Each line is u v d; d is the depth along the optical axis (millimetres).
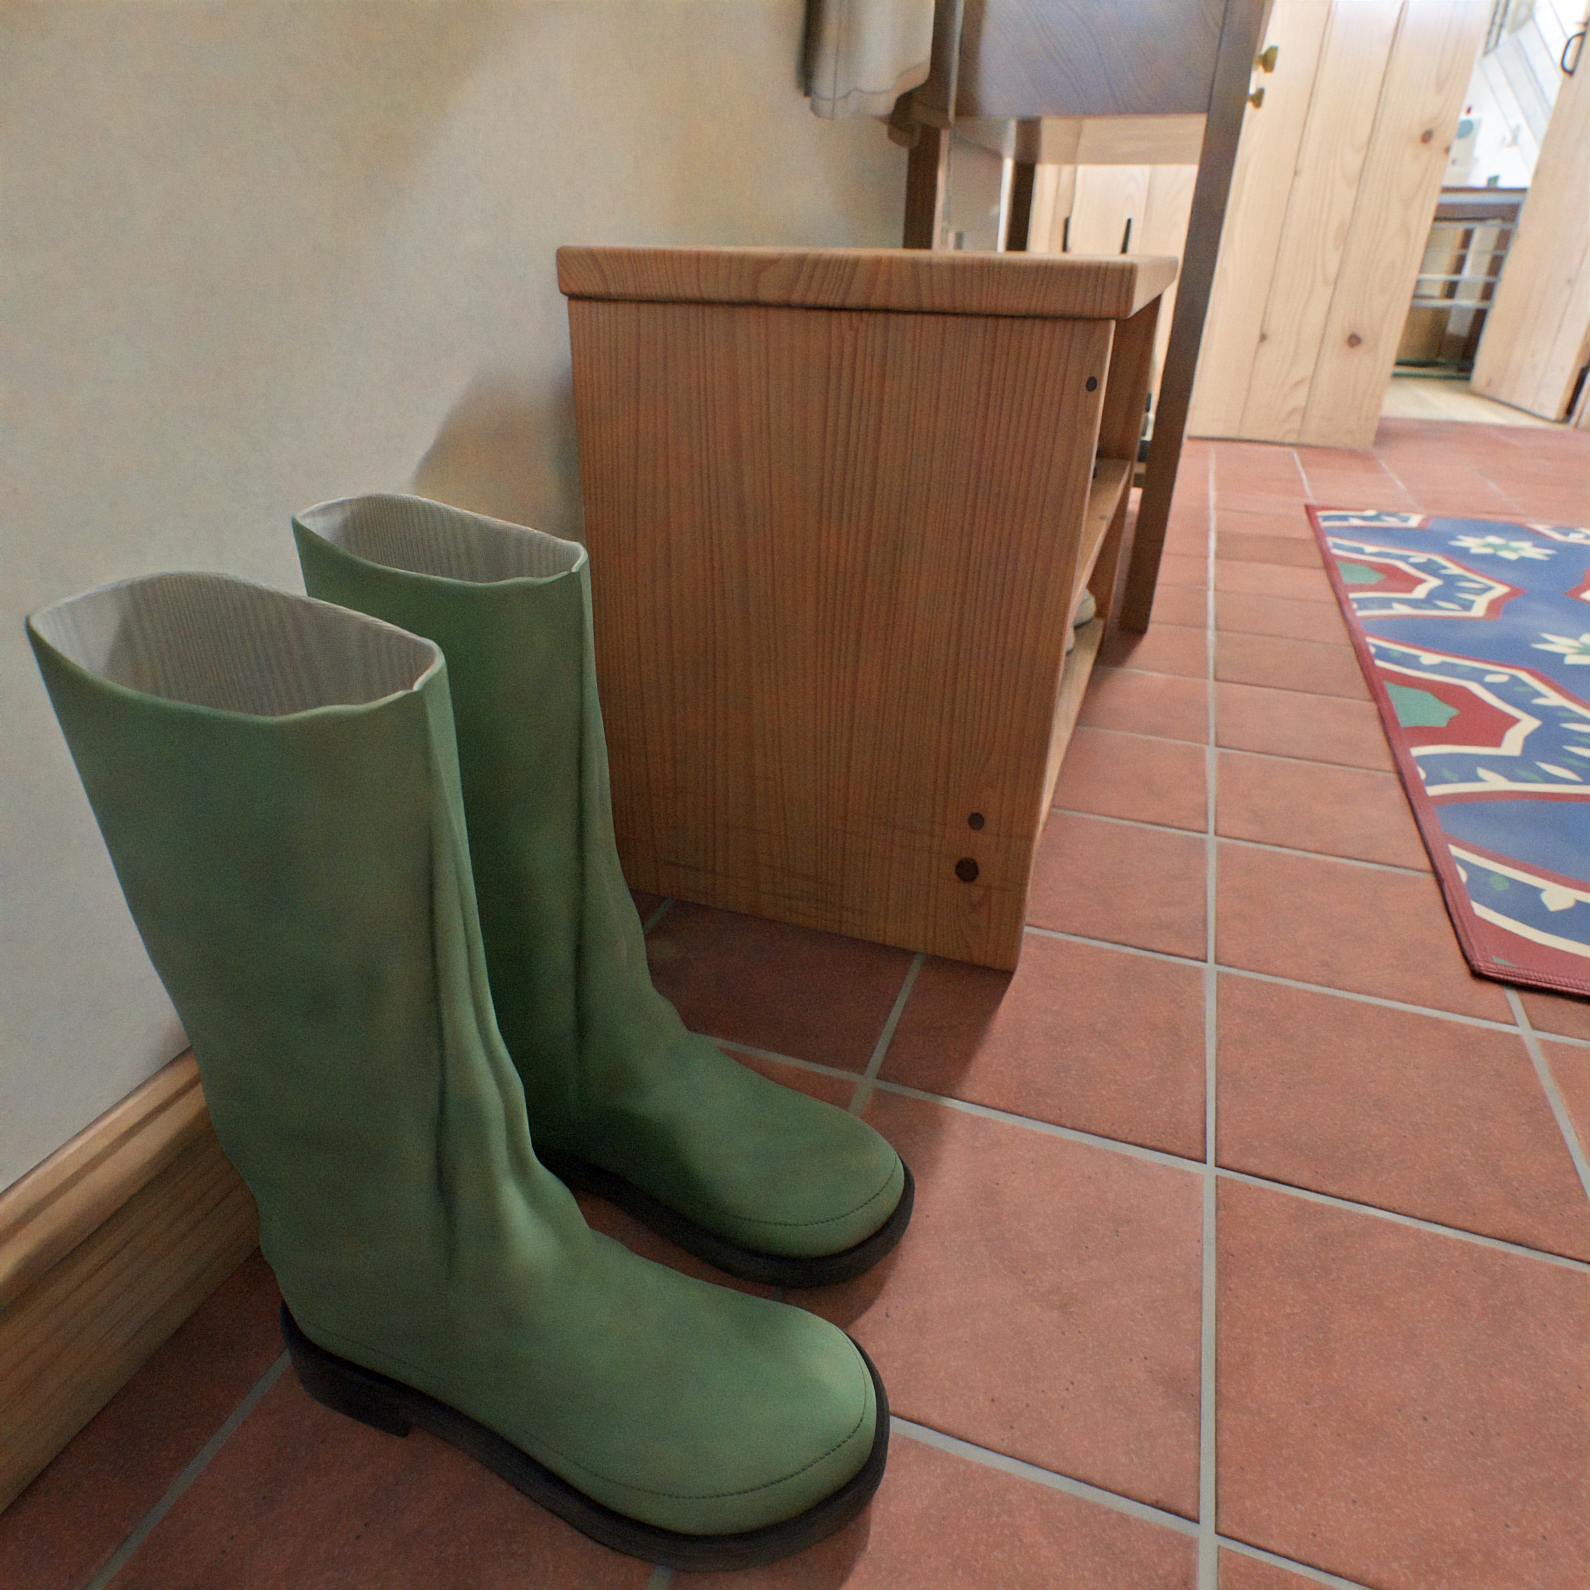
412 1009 351
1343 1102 649
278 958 329
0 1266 410
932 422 604
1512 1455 460
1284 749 1110
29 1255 418
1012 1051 685
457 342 591
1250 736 1139
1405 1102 650
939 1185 586
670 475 673
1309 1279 537
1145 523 1370
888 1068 668
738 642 711
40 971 420
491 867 467
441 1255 406
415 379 564
